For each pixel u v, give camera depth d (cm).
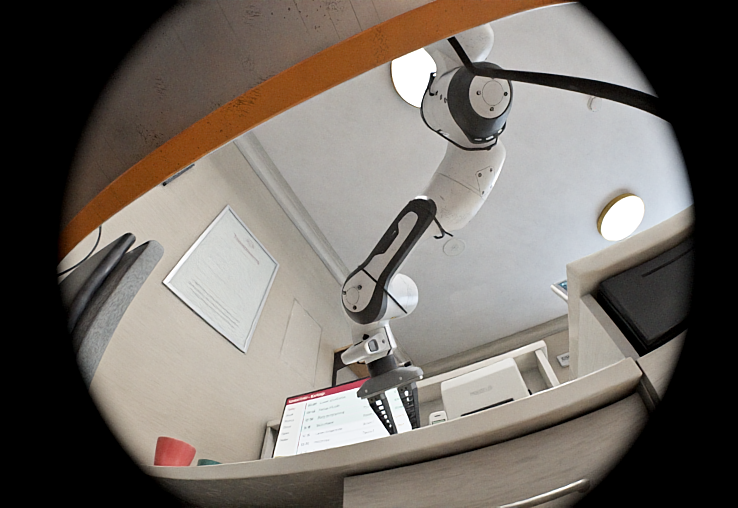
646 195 216.0
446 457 34.8
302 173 197.0
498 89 37.4
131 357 72.4
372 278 48.0
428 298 273.1
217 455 84.0
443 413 69.7
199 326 100.3
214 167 144.0
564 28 147.3
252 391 111.0
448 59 43.2
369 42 15.7
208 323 104.4
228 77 18.2
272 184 193.8
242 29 16.5
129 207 89.4
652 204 221.3
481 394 45.0
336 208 213.7
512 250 243.9
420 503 31.7
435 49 42.6
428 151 191.9
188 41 16.5
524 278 263.8
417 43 15.8
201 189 128.8
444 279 259.8
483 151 46.5
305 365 152.4
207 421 86.7
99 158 20.4
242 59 17.6
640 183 209.3
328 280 224.2
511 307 286.3
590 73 162.5
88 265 31.7
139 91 18.0
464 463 33.2
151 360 78.0
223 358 104.6
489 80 37.0
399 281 54.8
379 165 196.2
